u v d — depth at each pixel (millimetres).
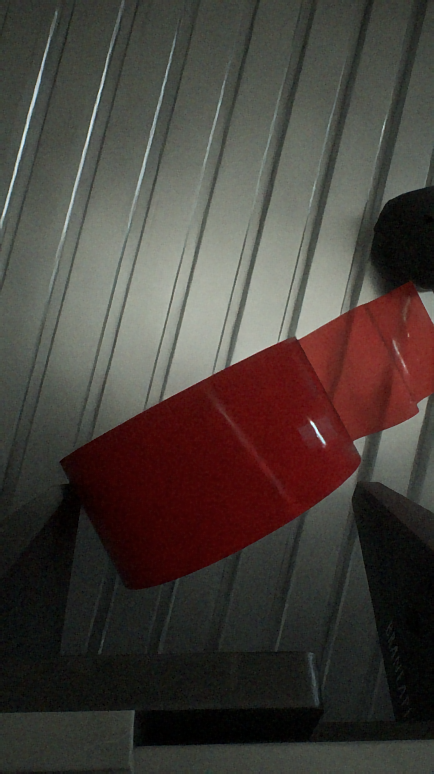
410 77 434
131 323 402
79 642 396
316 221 432
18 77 392
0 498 401
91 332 398
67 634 395
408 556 140
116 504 168
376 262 429
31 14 393
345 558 435
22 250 392
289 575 425
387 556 156
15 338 391
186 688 80
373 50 429
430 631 127
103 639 399
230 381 163
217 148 424
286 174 419
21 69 392
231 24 414
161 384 417
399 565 147
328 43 424
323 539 422
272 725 85
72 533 175
